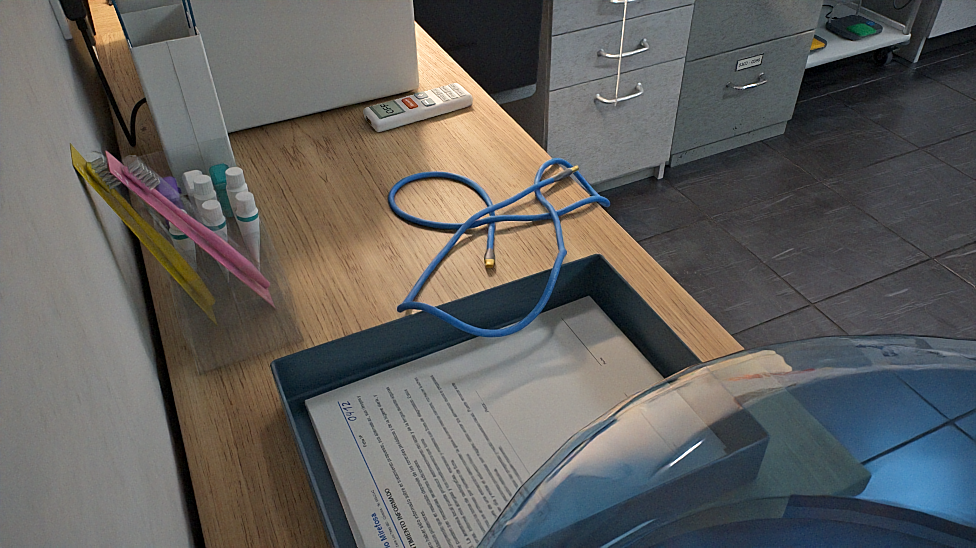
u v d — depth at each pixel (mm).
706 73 2251
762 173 2391
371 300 807
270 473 648
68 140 649
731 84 2304
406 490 625
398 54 1094
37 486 273
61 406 341
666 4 1981
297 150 1032
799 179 2363
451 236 886
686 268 2060
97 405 418
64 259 458
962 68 2877
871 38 2777
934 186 2320
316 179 979
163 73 862
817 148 2491
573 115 2062
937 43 2977
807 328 1884
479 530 597
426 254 862
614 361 726
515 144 1033
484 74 1756
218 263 811
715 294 1981
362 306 800
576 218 907
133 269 833
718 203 2278
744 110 2412
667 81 2136
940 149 2471
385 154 1020
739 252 2106
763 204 2270
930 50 2984
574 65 1968
